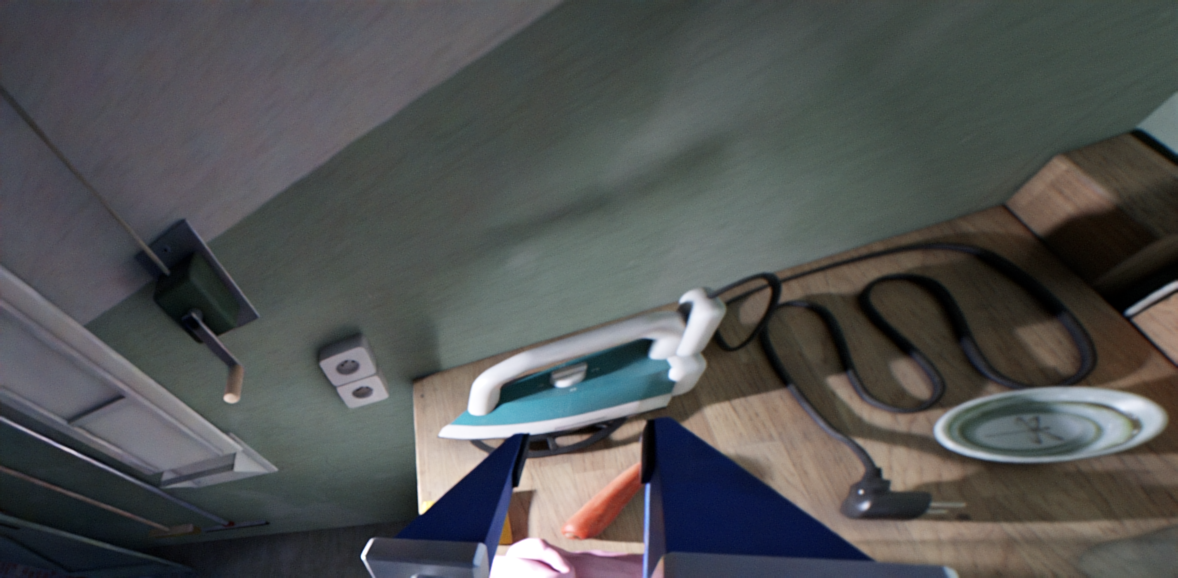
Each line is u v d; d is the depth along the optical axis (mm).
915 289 419
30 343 668
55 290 607
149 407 810
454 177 424
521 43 328
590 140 385
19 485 1496
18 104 361
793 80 337
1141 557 298
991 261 394
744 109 356
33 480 1316
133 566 1962
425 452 666
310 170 428
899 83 335
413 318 609
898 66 326
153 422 890
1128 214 333
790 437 428
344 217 472
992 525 338
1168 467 305
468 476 138
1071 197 362
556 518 521
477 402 533
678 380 445
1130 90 329
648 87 347
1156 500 303
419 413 702
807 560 71
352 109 377
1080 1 289
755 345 475
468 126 383
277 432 970
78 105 390
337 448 1028
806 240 459
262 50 343
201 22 330
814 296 462
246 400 849
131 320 656
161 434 942
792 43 317
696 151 388
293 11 320
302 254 521
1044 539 322
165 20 330
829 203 423
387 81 356
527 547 470
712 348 498
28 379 768
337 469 1152
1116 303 373
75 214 493
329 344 675
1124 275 349
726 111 358
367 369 681
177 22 331
